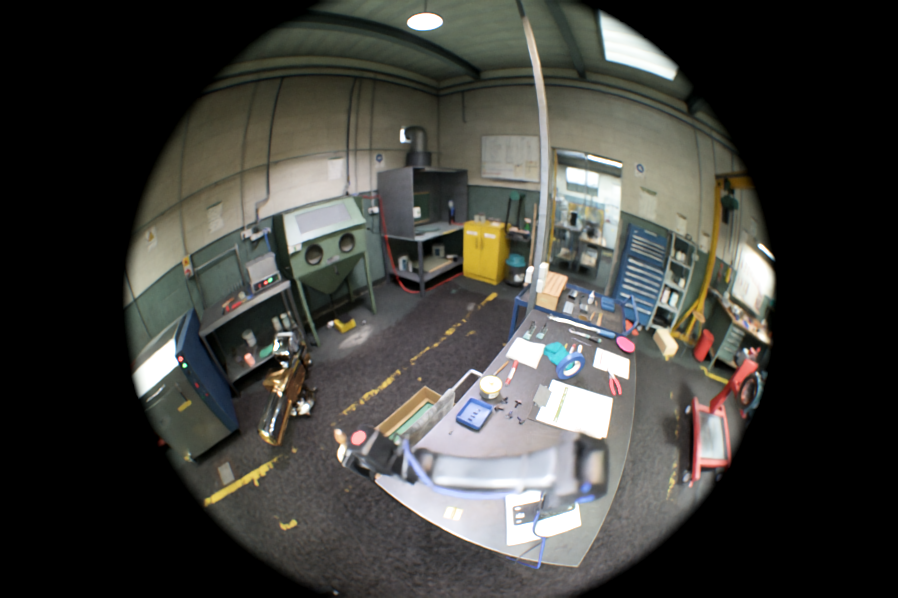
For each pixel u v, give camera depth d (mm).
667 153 1240
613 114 1522
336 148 2094
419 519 801
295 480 843
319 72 1159
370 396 1705
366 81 1786
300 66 850
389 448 300
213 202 1021
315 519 605
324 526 579
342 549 444
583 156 4737
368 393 1732
